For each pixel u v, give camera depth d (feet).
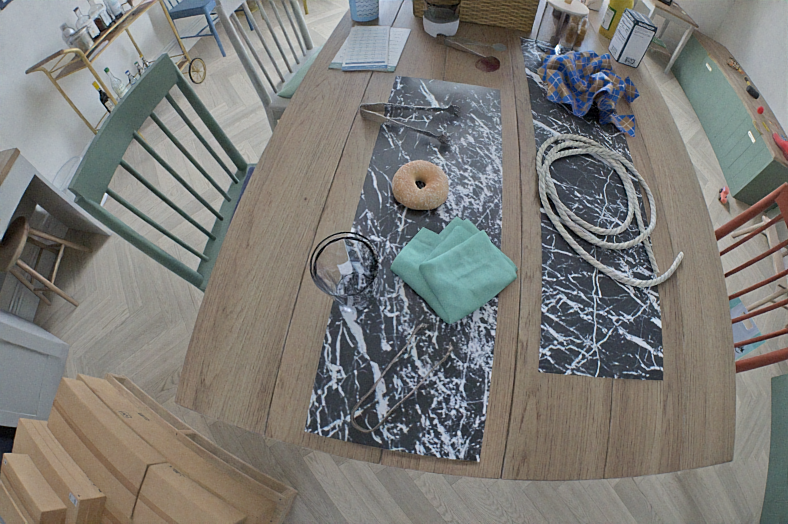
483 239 1.472
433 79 2.039
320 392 1.287
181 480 2.229
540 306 1.418
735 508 2.474
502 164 1.734
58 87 3.388
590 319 1.382
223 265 1.527
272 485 3.097
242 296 1.463
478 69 2.094
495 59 2.072
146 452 2.299
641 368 1.276
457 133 1.815
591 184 1.681
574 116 1.908
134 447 2.232
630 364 1.288
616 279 1.440
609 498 2.931
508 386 1.288
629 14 1.875
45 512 1.272
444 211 1.606
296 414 1.259
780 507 1.906
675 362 1.274
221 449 3.248
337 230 1.586
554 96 1.943
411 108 1.860
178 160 5.083
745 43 4.269
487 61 2.138
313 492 3.139
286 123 1.899
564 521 2.881
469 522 2.971
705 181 4.799
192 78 5.666
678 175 1.737
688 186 1.702
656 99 2.069
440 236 1.530
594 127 1.873
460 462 1.174
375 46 2.196
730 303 2.594
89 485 1.879
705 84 5.071
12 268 3.043
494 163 1.725
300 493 3.130
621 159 1.704
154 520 1.894
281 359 1.362
